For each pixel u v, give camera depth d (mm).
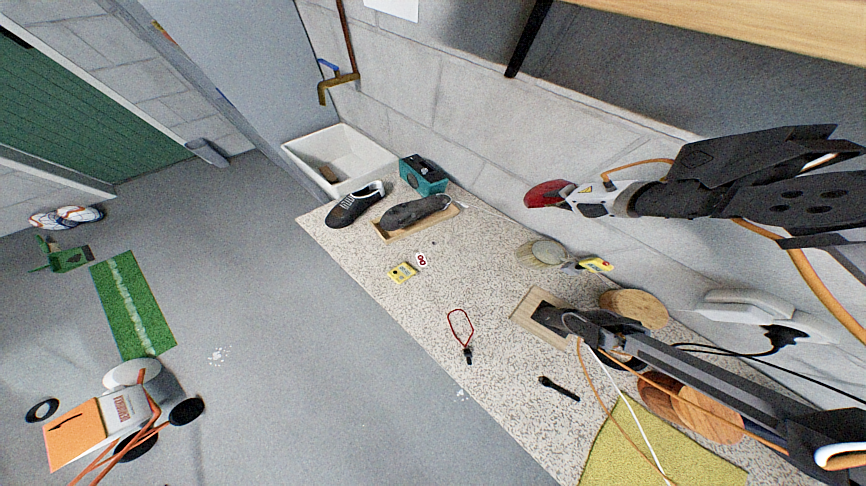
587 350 459
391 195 676
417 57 468
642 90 274
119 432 812
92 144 1535
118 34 1130
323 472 944
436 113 554
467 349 442
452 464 965
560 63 310
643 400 413
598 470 361
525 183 525
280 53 677
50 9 976
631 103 290
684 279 428
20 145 1353
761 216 167
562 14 273
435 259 564
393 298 509
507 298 514
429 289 522
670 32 229
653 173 332
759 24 122
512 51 339
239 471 941
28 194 1423
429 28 402
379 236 597
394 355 1183
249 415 1040
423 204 573
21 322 1233
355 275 537
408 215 554
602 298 492
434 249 579
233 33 582
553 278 543
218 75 634
